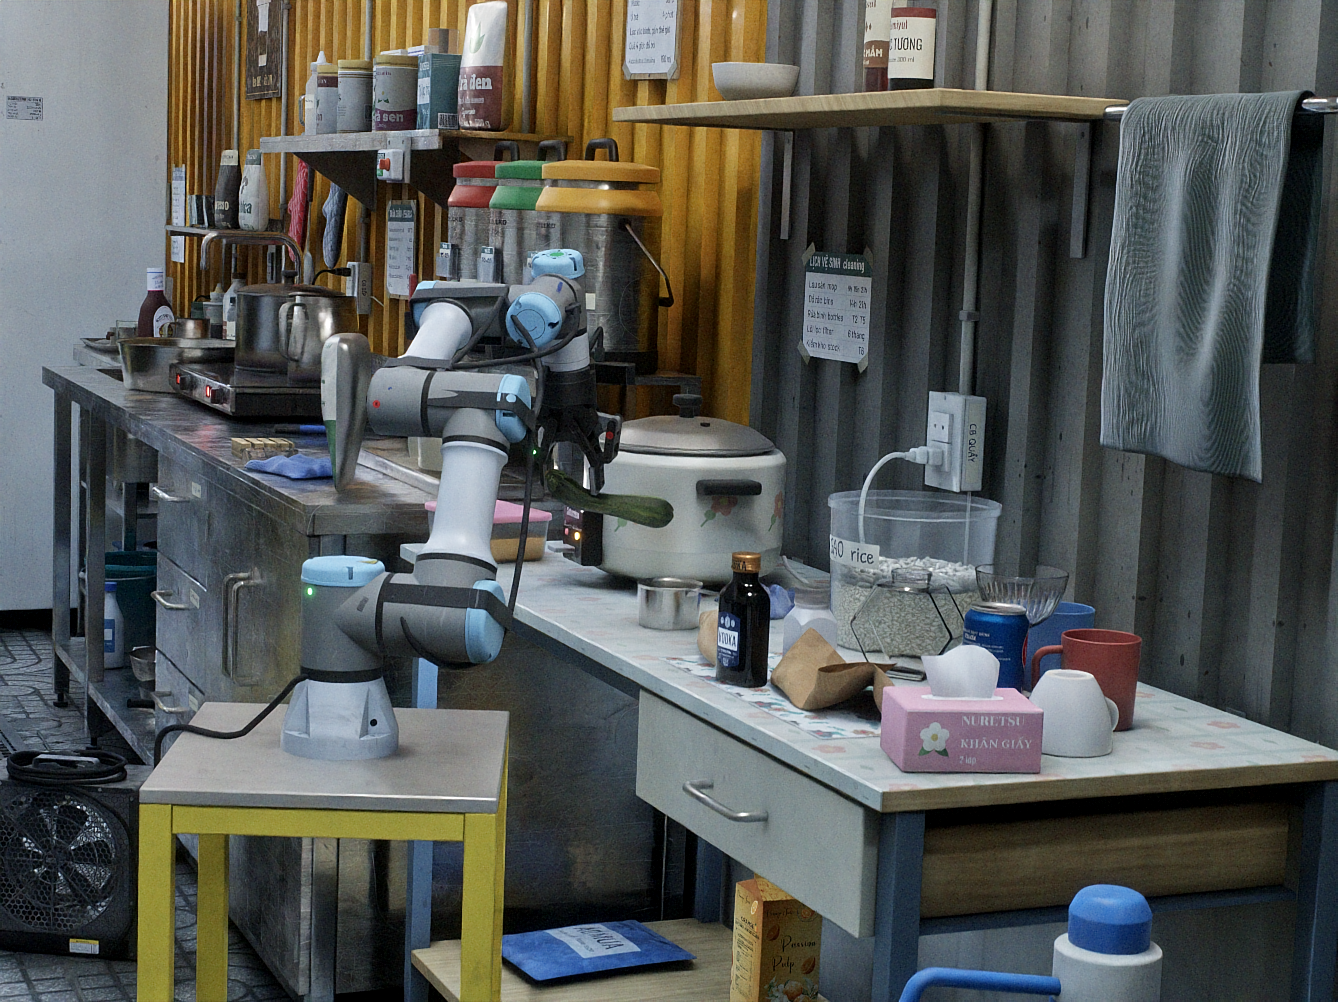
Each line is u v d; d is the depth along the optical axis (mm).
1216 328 2319
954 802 2091
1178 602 2607
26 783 3938
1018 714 2131
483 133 4181
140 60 6656
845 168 3279
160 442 4398
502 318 2746
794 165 3477
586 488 2941
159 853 2369
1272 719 2427
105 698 5186
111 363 6014
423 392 2576
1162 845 2253
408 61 4586
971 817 2489
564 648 2845
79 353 6476
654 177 3615
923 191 3077
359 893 3534
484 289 2749
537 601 2956
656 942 3446
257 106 6547
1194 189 2351
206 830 2369
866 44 2940
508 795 3609
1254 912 2453
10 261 6588
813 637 2438
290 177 6230
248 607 3783
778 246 3510
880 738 2261
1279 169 2240
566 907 3672
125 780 3965
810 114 2882
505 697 3585
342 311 4687
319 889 3504
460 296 2742
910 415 3117
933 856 2152
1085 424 2735
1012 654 2299
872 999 2121
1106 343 2511
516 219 3781
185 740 2570
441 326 2708
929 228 3064
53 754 4019
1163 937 2604
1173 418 2402
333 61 5770
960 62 3023
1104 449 2737
